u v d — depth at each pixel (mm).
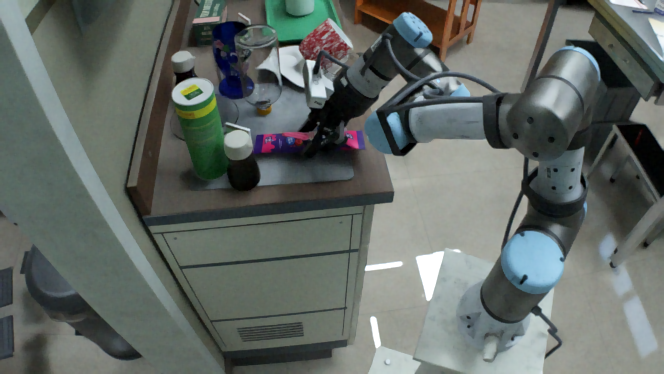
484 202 1902
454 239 1783
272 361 1438
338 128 738
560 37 2828
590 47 2043
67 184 522
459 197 1917
